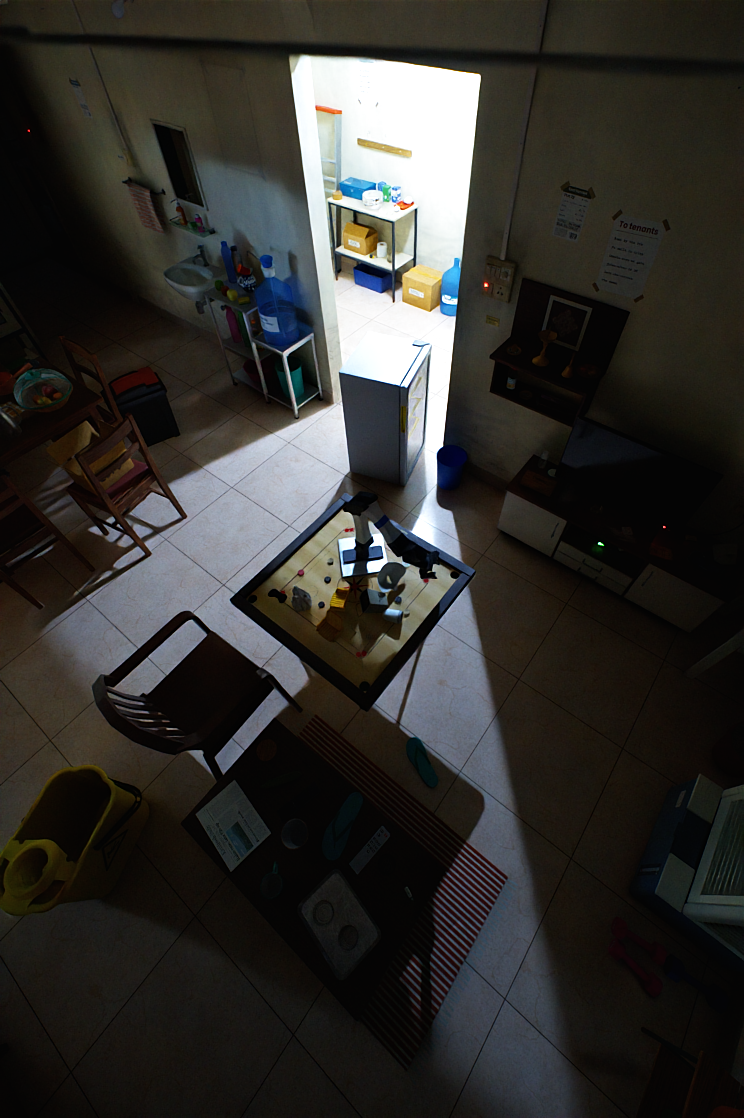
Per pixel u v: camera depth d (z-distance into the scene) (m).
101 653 2.798
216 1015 1.900
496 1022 1.873
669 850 1.908
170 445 3.812
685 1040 1.834
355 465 3.511
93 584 3.074
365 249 4.896
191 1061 1.828
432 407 4.018
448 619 2.881
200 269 3.852
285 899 1.767
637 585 2.711
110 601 2.999
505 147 2.044
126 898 2.124
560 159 1.951
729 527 2.555
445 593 2.196
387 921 1.724
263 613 2.155
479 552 3.158
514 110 1.939
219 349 4.571
